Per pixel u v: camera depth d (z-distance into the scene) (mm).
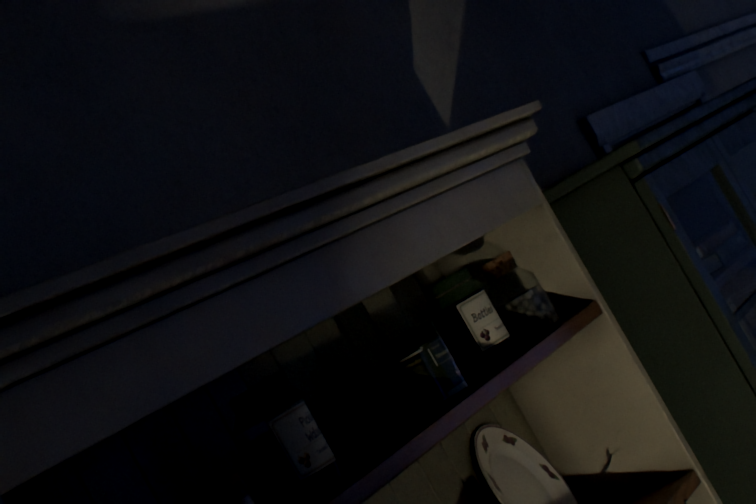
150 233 2492
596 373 2975
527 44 4150
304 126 3033
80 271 1751
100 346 1815
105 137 2523
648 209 3049
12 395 1669
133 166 2544
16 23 2488
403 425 2511
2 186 2275
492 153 2874
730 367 3024
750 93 3897
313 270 2244
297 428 2115
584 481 3000
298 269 2215
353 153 3131
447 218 2644
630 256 3065
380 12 3547
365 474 2110
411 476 2620
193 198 2630
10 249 2223
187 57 2829
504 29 4076
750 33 5903
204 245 1997
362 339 2709
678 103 4830
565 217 3097
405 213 2539
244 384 2390
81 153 2455
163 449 2176
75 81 2534
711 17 5682
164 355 1896
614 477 2981
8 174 2298
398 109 3380
